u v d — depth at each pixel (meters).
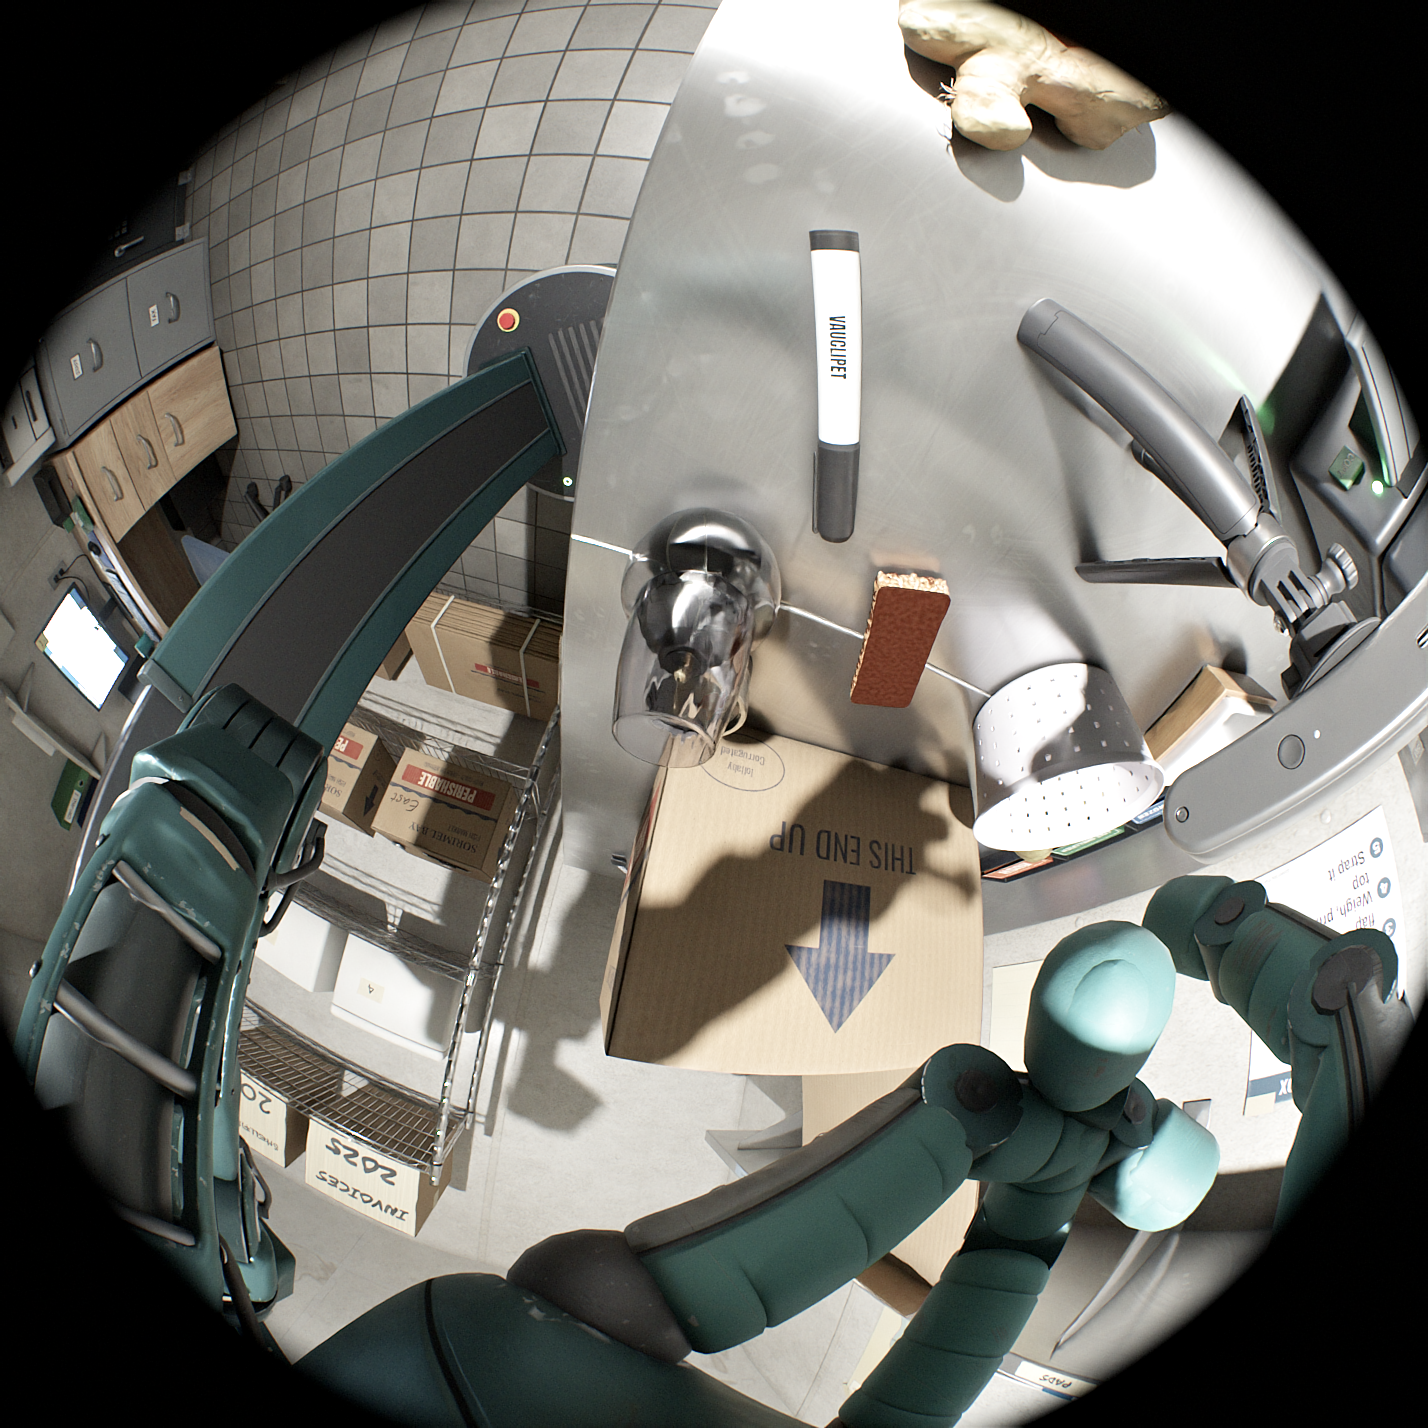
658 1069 1.152
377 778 1.109
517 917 1.285
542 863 1.405
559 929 1.311
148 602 0.610
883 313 0.106
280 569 0.280
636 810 0.559
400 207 0.338
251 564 0.245
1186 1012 0.218
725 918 0.268
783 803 0.322
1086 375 0.079
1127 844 0.399
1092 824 0.253
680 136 0.053
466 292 0.597
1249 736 0.053
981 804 0.254
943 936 0.294
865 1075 0.369
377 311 0.582
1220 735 0.195
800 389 0.141
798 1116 0.685
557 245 0.525
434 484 0.473
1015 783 0.216
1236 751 0.057
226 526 1.173
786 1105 0.927
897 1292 0.131
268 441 0.852
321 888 1.064
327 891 1.070
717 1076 1.185
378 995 0.736
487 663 1.356
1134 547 0.146
